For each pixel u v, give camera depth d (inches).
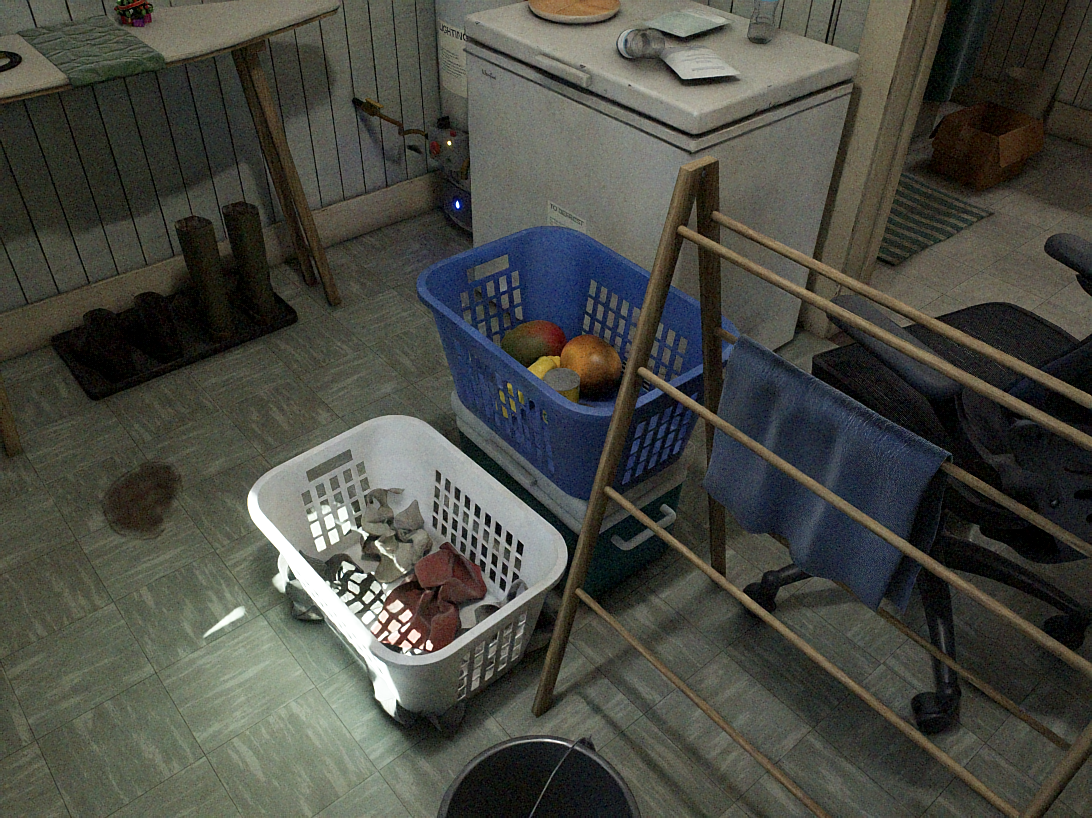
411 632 72.15
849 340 106.81
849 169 95.07
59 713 68.08
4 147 91.05
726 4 99.29
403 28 113.36
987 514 55.70
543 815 60.52
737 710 69.24
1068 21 146.36
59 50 80.40
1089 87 147.95
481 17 91.21
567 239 78.06
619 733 67.59
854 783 64.89
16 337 100.78
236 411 95.32
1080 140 151.64
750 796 64.02
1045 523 43.97
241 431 92.91
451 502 77.32
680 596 77.54
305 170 114.48
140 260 106.35
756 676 71.58
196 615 75.18
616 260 74.49
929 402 56.99
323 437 92.41
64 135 94.12
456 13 103.57
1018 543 60.73
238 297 108.66
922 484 47.74
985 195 136.95
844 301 59.73
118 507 84.36
